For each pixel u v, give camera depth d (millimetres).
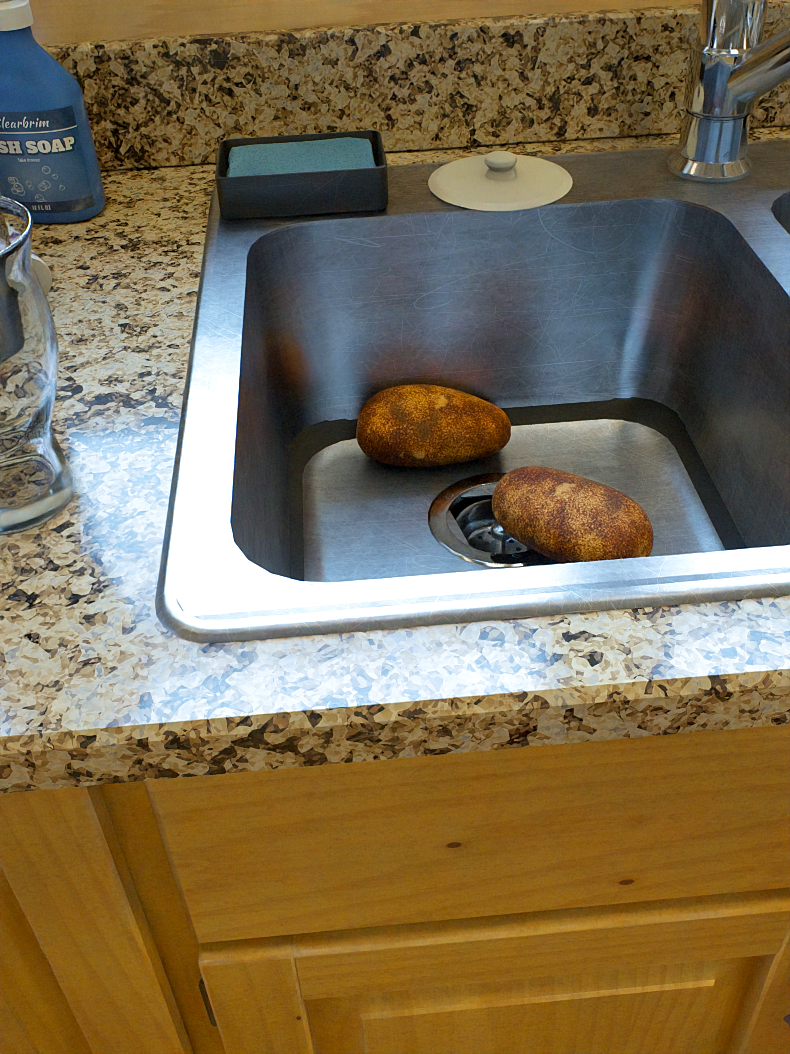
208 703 433
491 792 527
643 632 455
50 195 791
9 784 435
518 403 898
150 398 614
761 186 811
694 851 576
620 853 571
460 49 849
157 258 757
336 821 532
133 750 428
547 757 513
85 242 783
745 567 480
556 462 868
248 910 578
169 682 442
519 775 520
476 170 841
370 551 790
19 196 793
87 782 438
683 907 623
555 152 887
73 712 432
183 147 881
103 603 481
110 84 845
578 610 465
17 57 738
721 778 535
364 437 844
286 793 514
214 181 865
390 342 857
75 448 577
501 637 455
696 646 447
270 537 689
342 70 852
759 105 898
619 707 435
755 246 732
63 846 523
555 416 901
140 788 533
